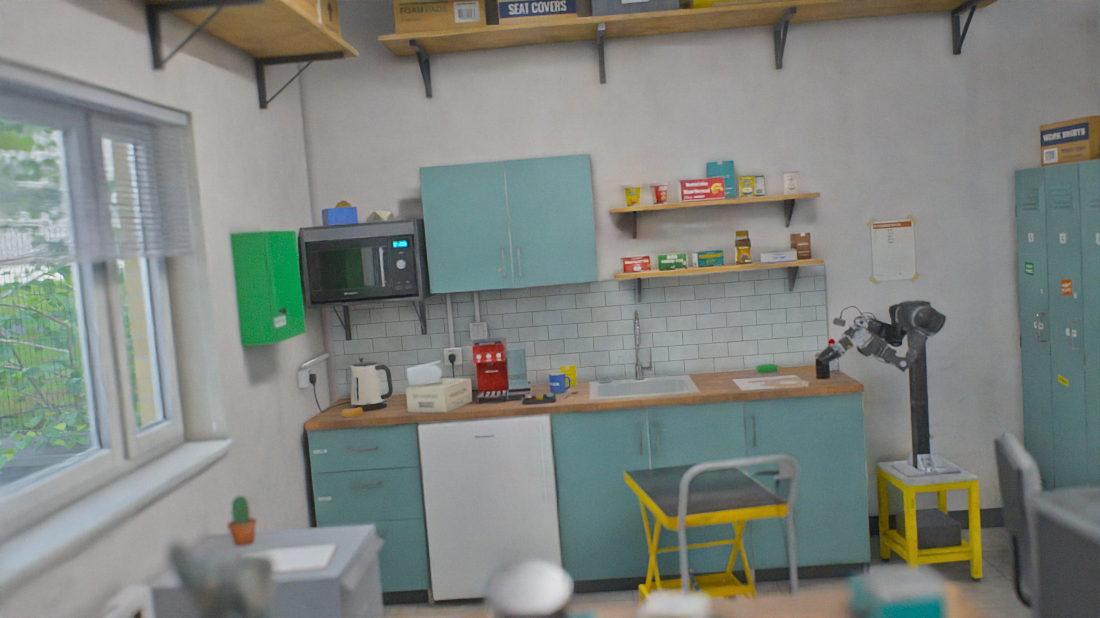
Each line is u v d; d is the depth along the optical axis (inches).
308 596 110.45
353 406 178.19
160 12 123.37
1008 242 187.35
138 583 110.07
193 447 135.49
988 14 183.75
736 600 74.68
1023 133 185.45
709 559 170.69
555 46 187.12
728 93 186.75
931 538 166.71
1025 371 186.46
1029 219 180.07
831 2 168.69
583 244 177.23
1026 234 181.77
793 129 186.91
